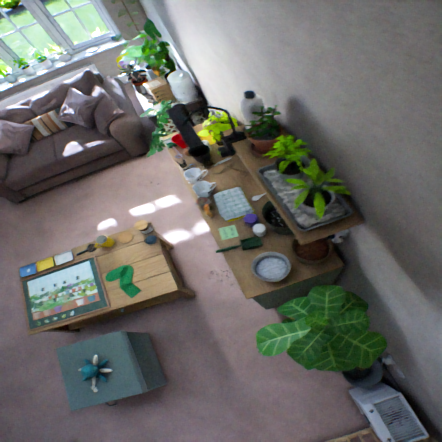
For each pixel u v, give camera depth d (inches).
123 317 89.12
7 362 88.54
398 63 17.04
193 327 83.89
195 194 65.34
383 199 29.04
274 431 67.06
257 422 68.76
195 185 62.62
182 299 88.53
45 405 79.93
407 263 30.94
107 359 67.48
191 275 91.66
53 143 112.75
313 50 24.84
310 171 32.34
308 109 33.49
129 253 79.34
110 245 80.30
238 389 73.55
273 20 27.74
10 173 109.21
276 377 73.33
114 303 73.32
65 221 111.38
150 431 71.98
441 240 23.07
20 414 79.88
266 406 70.26
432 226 23.36
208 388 74.99
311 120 34.56
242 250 57.18
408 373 49.65
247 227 59.26
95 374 64.17
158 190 109.60
